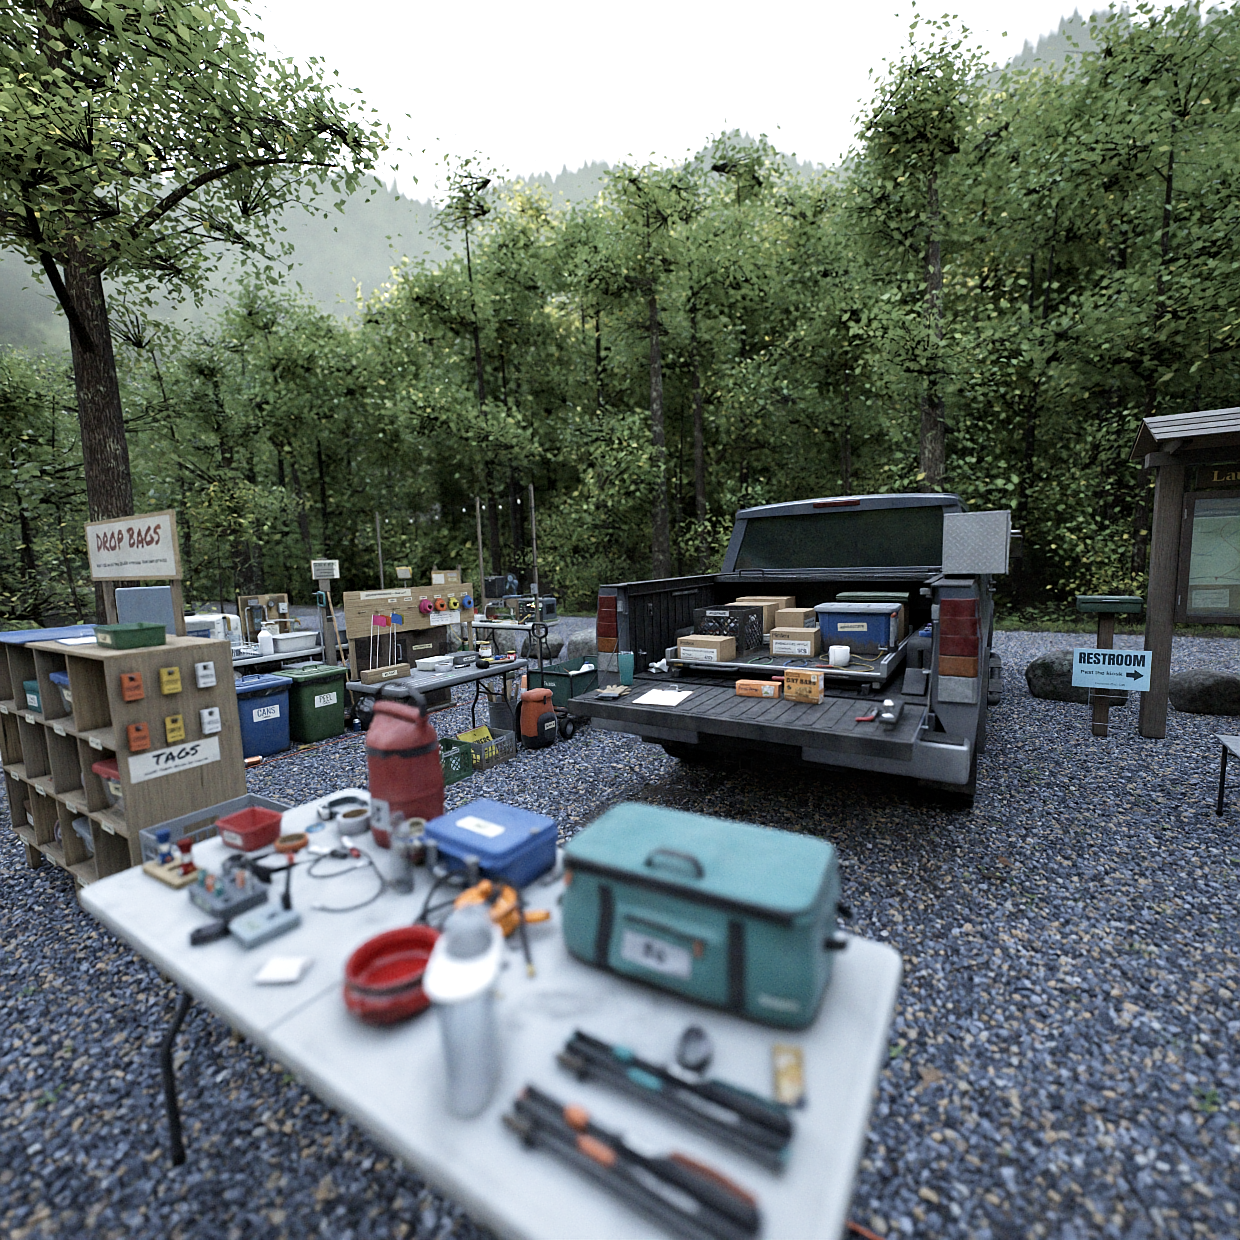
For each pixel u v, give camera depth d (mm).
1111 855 2913
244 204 8459
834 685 3054
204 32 7080
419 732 1639
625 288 16322
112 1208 1444
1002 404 19086
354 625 4064
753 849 1147
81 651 2279
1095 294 27602
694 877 1050
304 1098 1723
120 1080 1807
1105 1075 1719
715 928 1006
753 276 18465
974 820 3333
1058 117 18040
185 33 5983
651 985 1100
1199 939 2280
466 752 4292
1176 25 11830
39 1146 1603
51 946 2474
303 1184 1490
